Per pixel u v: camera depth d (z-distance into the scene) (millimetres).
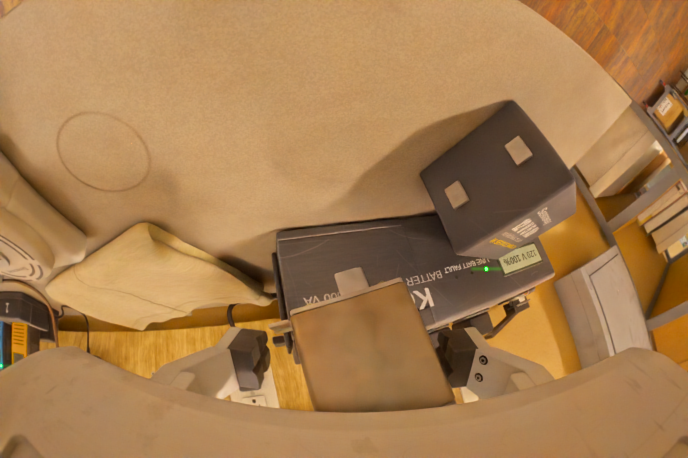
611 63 1046
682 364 332
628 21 698
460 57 111
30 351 151
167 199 145
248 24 77
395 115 140
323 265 205
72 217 120
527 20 91
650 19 605
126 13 51
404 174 193
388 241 230
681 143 1341
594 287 468
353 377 75
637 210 596
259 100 110
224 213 177
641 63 999
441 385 71
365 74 112
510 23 93
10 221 62
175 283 216
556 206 137
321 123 133
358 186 192
